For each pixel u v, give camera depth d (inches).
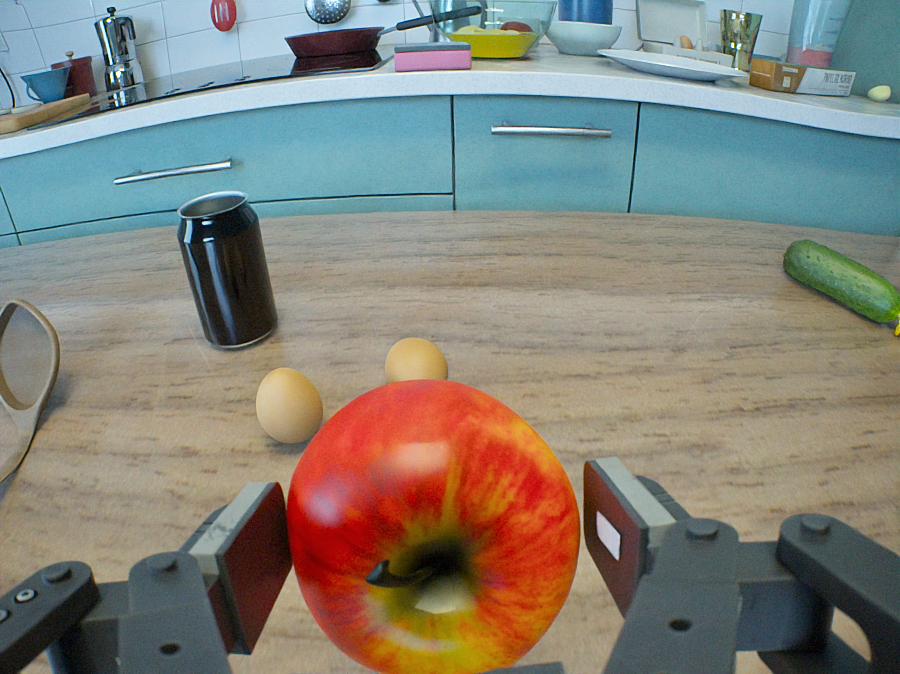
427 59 23.93
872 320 17.28
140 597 2.56
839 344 16.04
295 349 16.78
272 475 12.50
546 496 4.12
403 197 29.25
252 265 15.62
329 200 29.47
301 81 24.19
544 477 4.22
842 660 2.42
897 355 15.34
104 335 17.94
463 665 3.85
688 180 27.64
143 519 11.23
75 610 2.52
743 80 29.46
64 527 10.81
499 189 28.76
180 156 27.91
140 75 40.81
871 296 16.53
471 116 26.49
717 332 16.86
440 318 17.98
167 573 2.85
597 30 31.16
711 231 23.88
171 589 2.68
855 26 31.88
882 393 13.76
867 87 31.35
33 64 43.16
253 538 3.81
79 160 27.76
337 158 28.04
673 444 12.86
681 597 2.04
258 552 3.87
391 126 26.95
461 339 16.95
